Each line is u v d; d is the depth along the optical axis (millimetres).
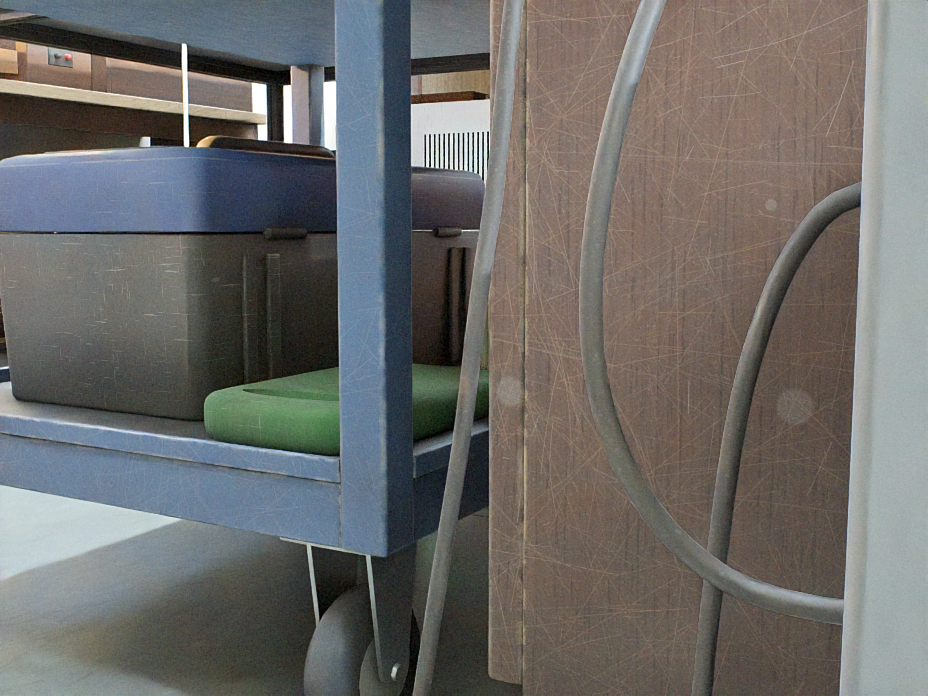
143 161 692
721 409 402
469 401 395
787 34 377
